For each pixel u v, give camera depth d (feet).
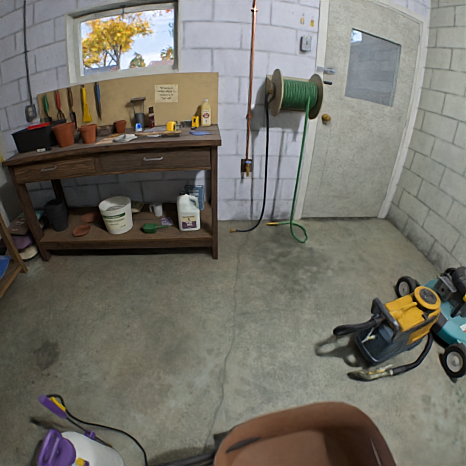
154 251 5.882
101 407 2.711
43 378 2.851
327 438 1.636
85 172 4.185
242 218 7.280
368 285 5.061
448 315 3.510
